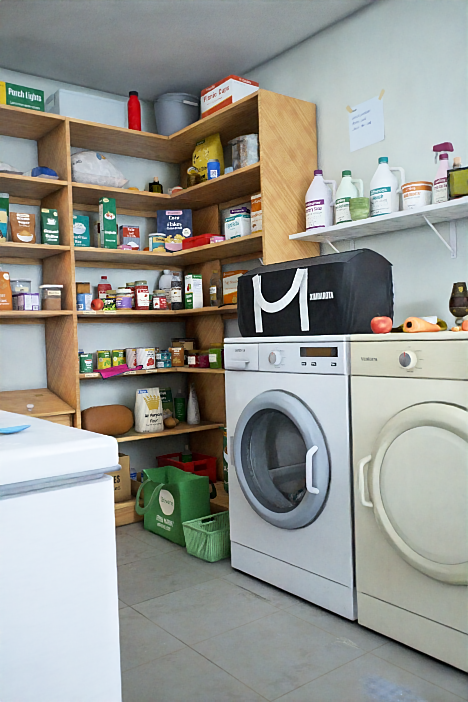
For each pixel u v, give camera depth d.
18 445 0.852
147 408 3.440
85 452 0.875
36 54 3.160
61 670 0.855
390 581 1.977
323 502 2.209
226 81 3.160
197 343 3.900
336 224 2.740
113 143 3.500
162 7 2.748
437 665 1.848
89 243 3.355
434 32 2.522
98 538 0.887
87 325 3.605
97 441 0.890
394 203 2.553
